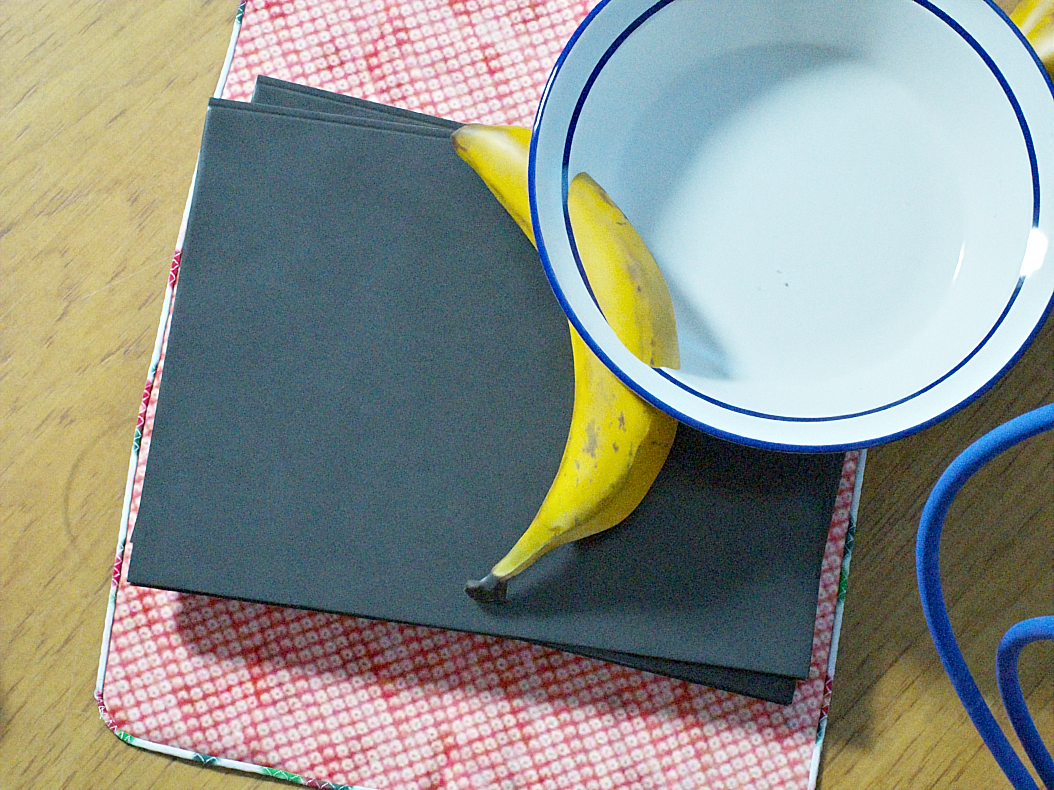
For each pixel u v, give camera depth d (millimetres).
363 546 856
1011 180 854
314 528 857
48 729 867
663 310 833
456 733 865
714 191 873
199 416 864
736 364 858
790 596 856
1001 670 672
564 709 868
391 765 864
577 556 857
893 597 878
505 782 863
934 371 834
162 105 913
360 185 882
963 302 856
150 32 919
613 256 833
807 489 863
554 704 869
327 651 872
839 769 866
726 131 878
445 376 869
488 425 865
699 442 866
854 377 856
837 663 874
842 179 875
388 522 858
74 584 878
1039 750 713
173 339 869
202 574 853
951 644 664
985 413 892
